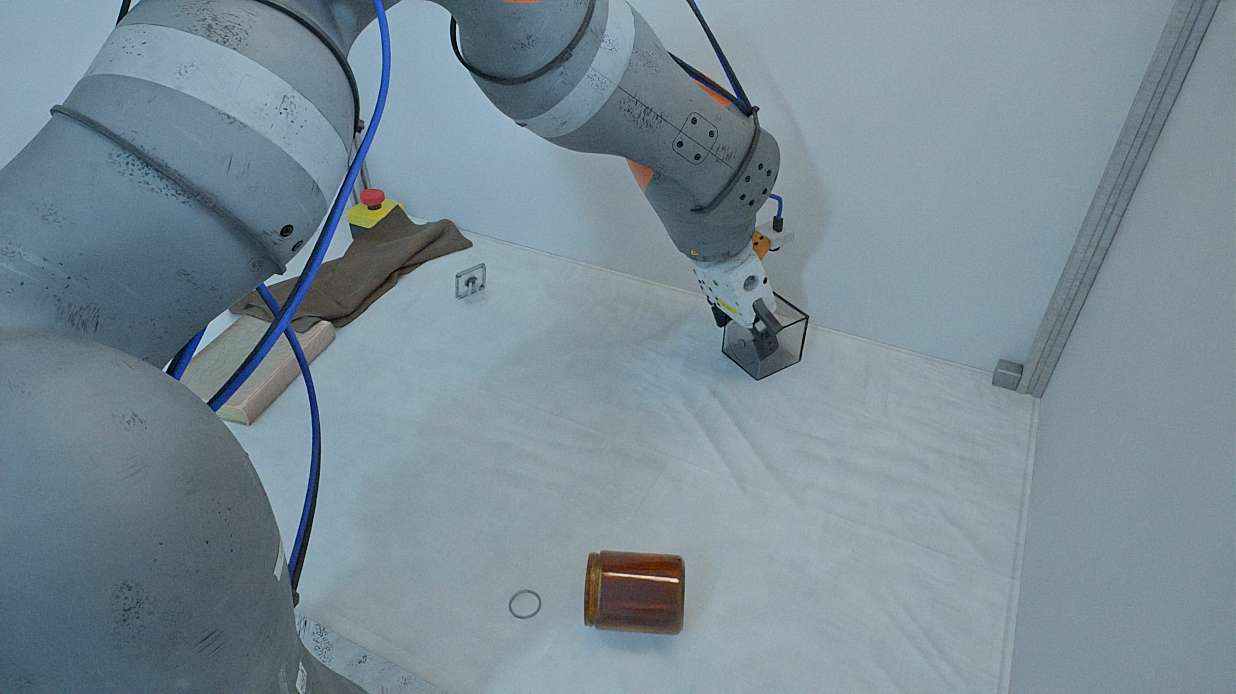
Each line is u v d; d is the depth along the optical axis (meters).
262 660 0.394
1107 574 0.511
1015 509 0.843
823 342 1.084
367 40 1.208
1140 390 0.566
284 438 0.935
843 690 0.681
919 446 0.921
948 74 0.854
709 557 0.794
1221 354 0.433
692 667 0.699
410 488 0.871
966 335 1.017
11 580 0.284
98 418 0.320
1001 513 0.839
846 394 0.996
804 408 0.975
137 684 0.322
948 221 0.945
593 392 1.001
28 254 0.356
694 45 0.969
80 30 0.918
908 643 0.717
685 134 0.669
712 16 0.939
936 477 0.881
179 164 0.371
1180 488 0.432
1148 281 0.638
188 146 0.372
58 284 0.369
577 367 1.041
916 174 0.931
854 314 1.078
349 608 0.748
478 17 0.528
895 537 0.814
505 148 1.200
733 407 0.977
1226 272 0.465
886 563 0.788
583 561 0.791
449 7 0.526
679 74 0.661
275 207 0.405
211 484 0.343
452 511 0.844
